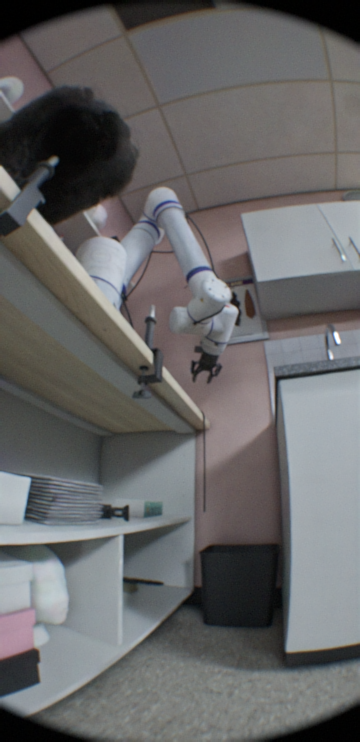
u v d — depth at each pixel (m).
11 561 0.354
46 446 1.023
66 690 0.241
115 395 0.916
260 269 1.208
